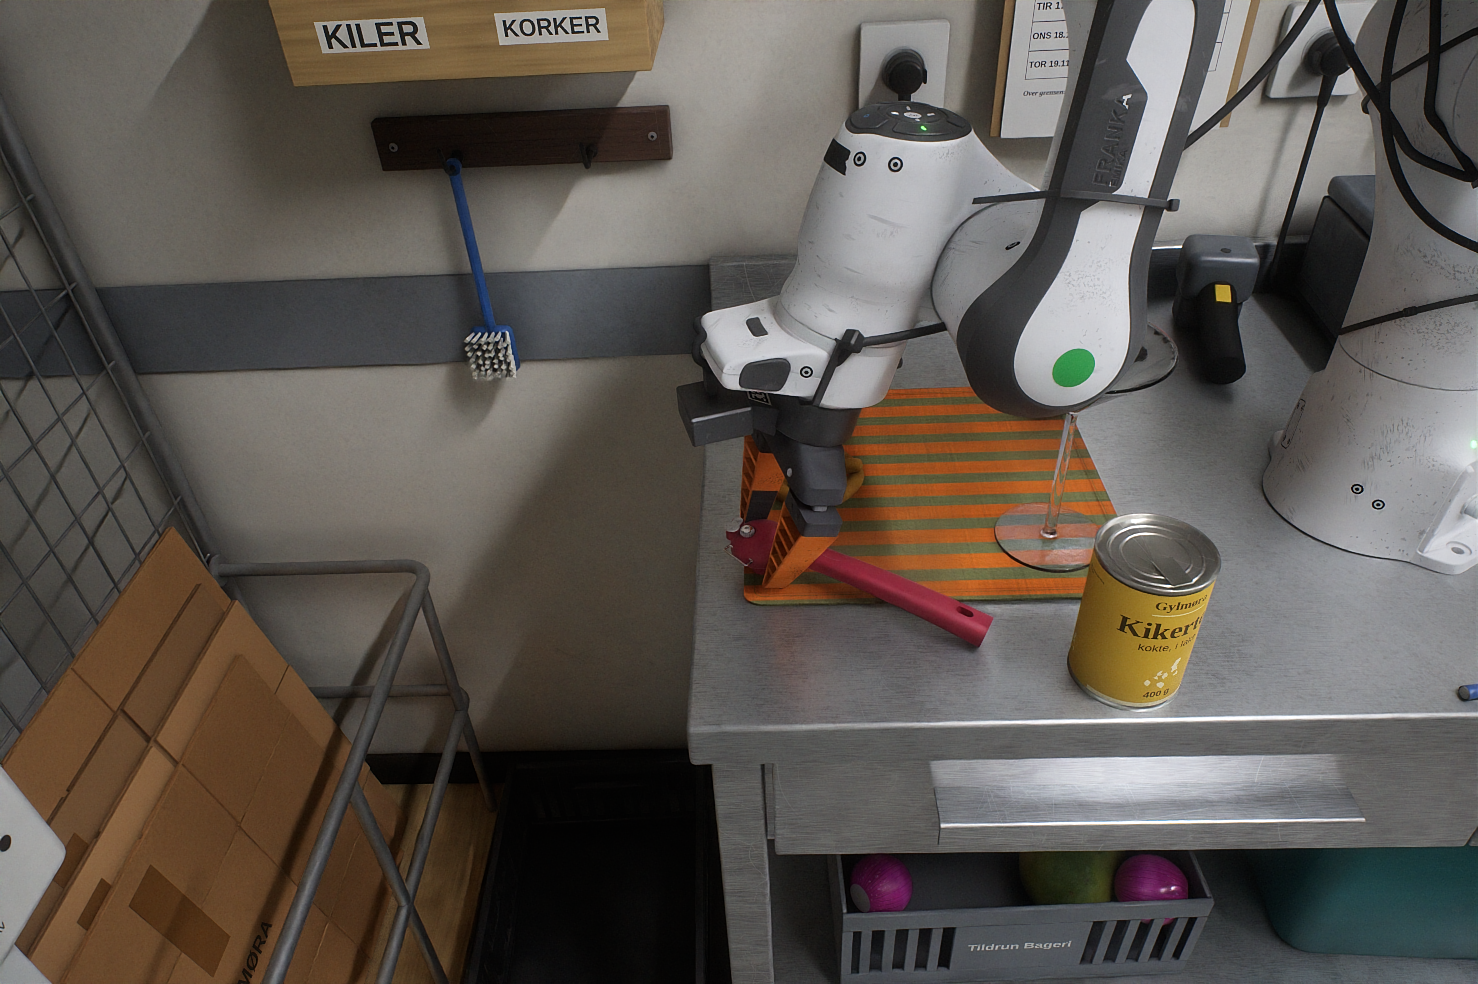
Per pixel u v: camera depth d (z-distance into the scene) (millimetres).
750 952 927
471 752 1513
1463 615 715
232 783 1220
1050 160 513
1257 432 900
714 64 982
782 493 838
